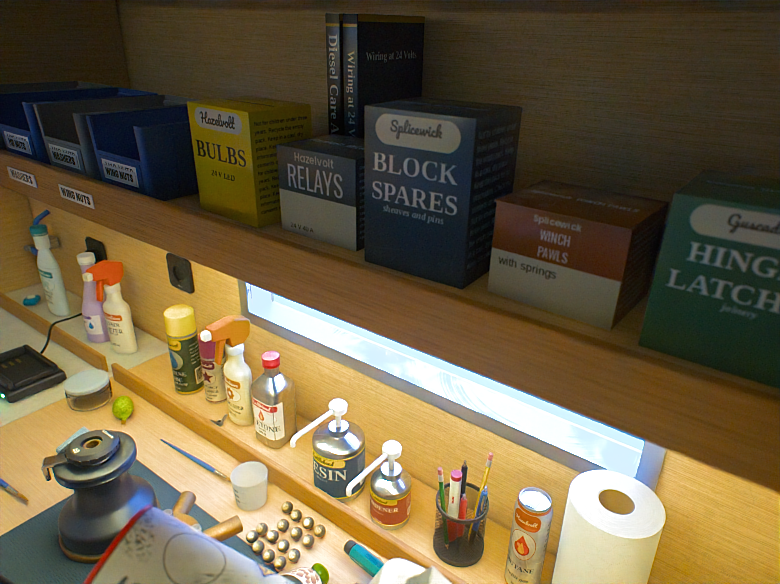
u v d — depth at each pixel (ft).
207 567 1.123
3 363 4.354
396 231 1.643
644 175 2.116
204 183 2.137
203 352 3.918
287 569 2.876
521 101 2.302
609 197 1.497
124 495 2.943
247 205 2.012
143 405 4.064
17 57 3.345
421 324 1.339
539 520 2.536
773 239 1.092
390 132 1.539
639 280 1.464
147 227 1.951
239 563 1.172
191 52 3.421
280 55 3.001
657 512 2.278
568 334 1.128
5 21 3.256
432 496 3.336
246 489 3.356
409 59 2.354
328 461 3.144
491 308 1.224
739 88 1.859
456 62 2.416
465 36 2.354
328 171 1.782
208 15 3.227
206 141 2.042
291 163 1.870
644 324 1.296
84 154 2.429
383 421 3.489
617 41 2.024
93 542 2.836
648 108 2.035
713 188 1.204
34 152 2.702
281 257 1.570
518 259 1.483
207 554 1.148
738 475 1.007
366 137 1.590
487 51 2.319
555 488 2.856
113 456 2.870
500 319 1.199
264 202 2.006
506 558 2.963
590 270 1.368
